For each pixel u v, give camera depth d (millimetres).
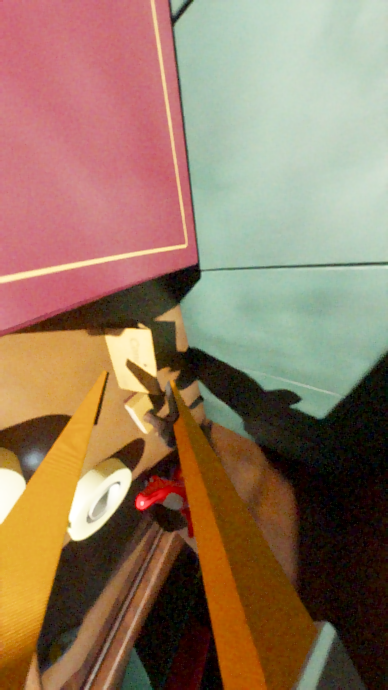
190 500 60
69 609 131
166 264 71
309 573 182
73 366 98
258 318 140
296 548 200
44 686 123
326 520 215
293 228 89
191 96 76
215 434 354
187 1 59
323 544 198
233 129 76
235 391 238
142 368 118
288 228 90
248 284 126
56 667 131
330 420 167
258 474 278
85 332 101
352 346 110
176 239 73
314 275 97
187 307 181
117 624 198
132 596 216
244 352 176
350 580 154
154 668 189
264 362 169
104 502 130
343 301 97
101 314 108
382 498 148
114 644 184
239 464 297
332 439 185
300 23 50
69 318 91
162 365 184
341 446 183
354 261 83
